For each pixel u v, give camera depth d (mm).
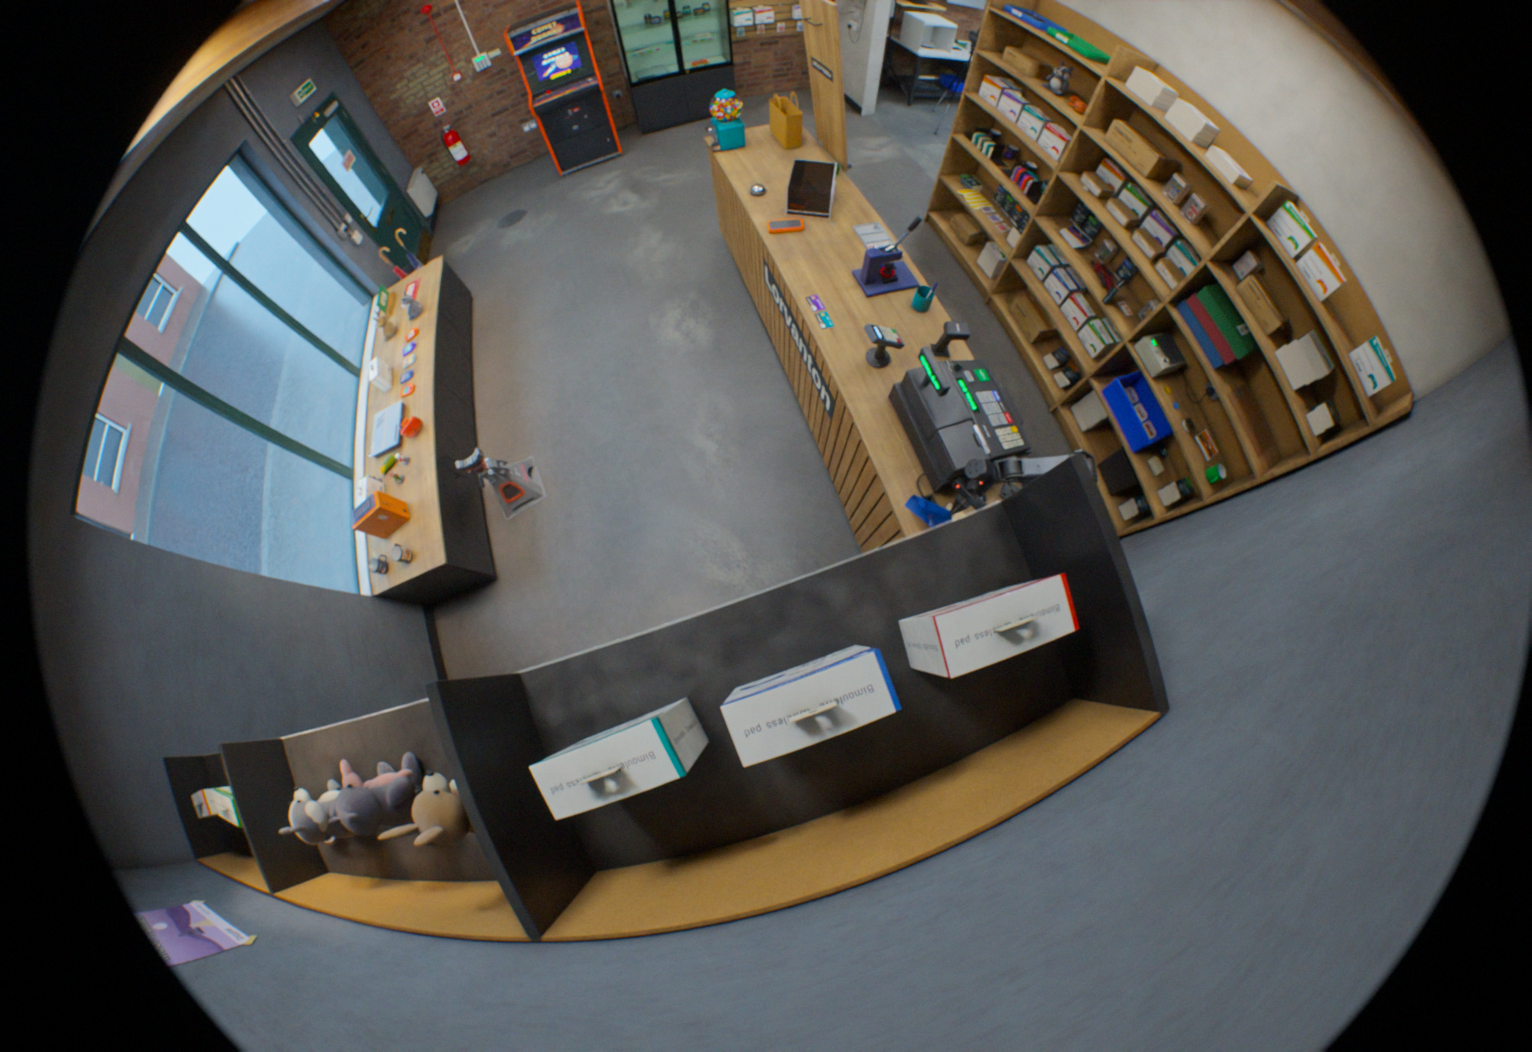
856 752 597
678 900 424
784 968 274
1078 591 540
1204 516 1527
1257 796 188
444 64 1833
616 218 3107
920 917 294
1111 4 753
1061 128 1541
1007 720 603
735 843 566
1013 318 2735
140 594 406
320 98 1030
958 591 647
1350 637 231
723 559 2494
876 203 3129
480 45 1855
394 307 2332
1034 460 1261
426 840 348
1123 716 458
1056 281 2247
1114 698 501
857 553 2502
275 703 998
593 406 2705
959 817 431
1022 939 213
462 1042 145
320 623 1433
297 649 1233
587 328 2844
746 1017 215
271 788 455
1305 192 603
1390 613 183
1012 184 2090
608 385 2737
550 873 447
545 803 526
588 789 433
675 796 581
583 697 612
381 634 1864
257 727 851
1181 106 823
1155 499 2057
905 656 627
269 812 414
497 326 2877
